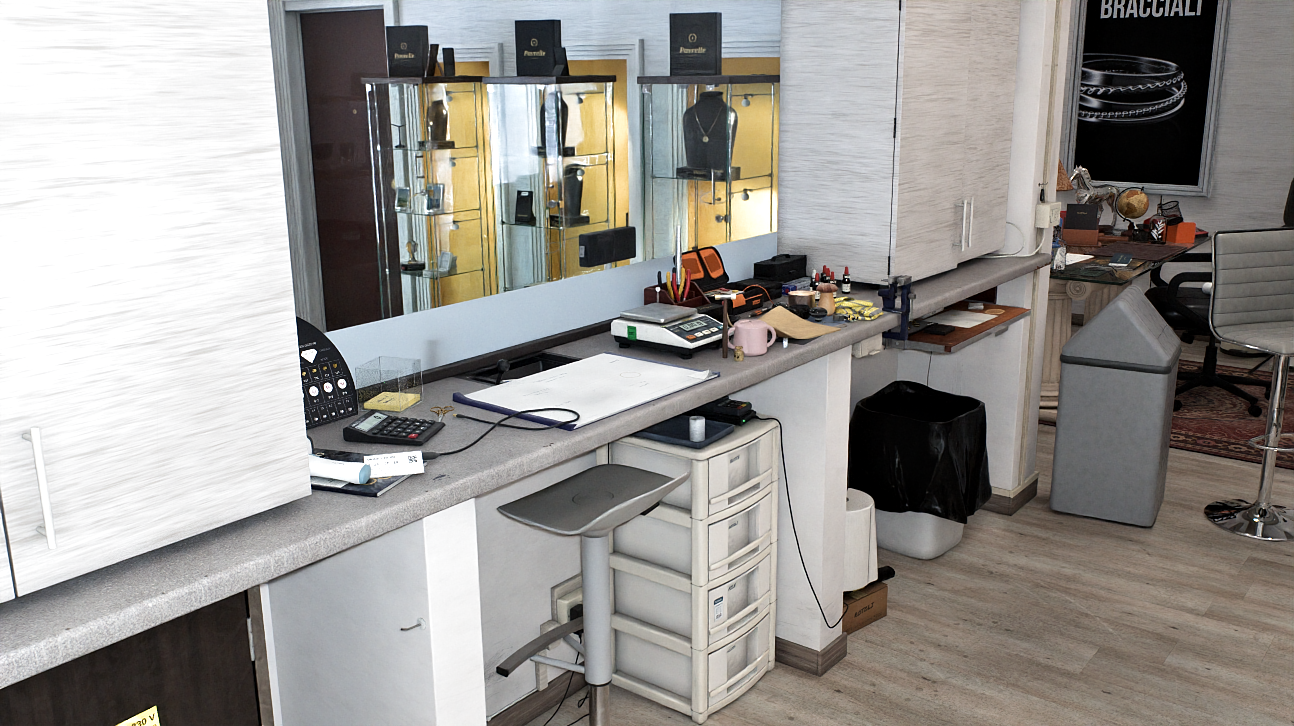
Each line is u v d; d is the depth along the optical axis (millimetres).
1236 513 4263
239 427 1705
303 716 2324
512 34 5522
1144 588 3735
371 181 6590
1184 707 3048
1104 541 4102
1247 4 6478
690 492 2893
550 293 2854
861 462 3937
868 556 3435
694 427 2865
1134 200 6045
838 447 3121
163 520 1629
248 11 1618
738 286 3345
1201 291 5705
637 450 2977
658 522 2983
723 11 4762
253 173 1662
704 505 2842
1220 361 6515
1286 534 4104
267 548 1679
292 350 1759
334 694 2233
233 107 1622
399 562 2009
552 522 2438
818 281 3359
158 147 1543
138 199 1532
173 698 1614
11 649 1394
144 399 1580
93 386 1520
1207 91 6688
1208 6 6594
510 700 2956
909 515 3933
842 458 3150
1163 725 2967
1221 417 5481
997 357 4253
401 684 2083
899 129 3327
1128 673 3220
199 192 1600
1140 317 4088
